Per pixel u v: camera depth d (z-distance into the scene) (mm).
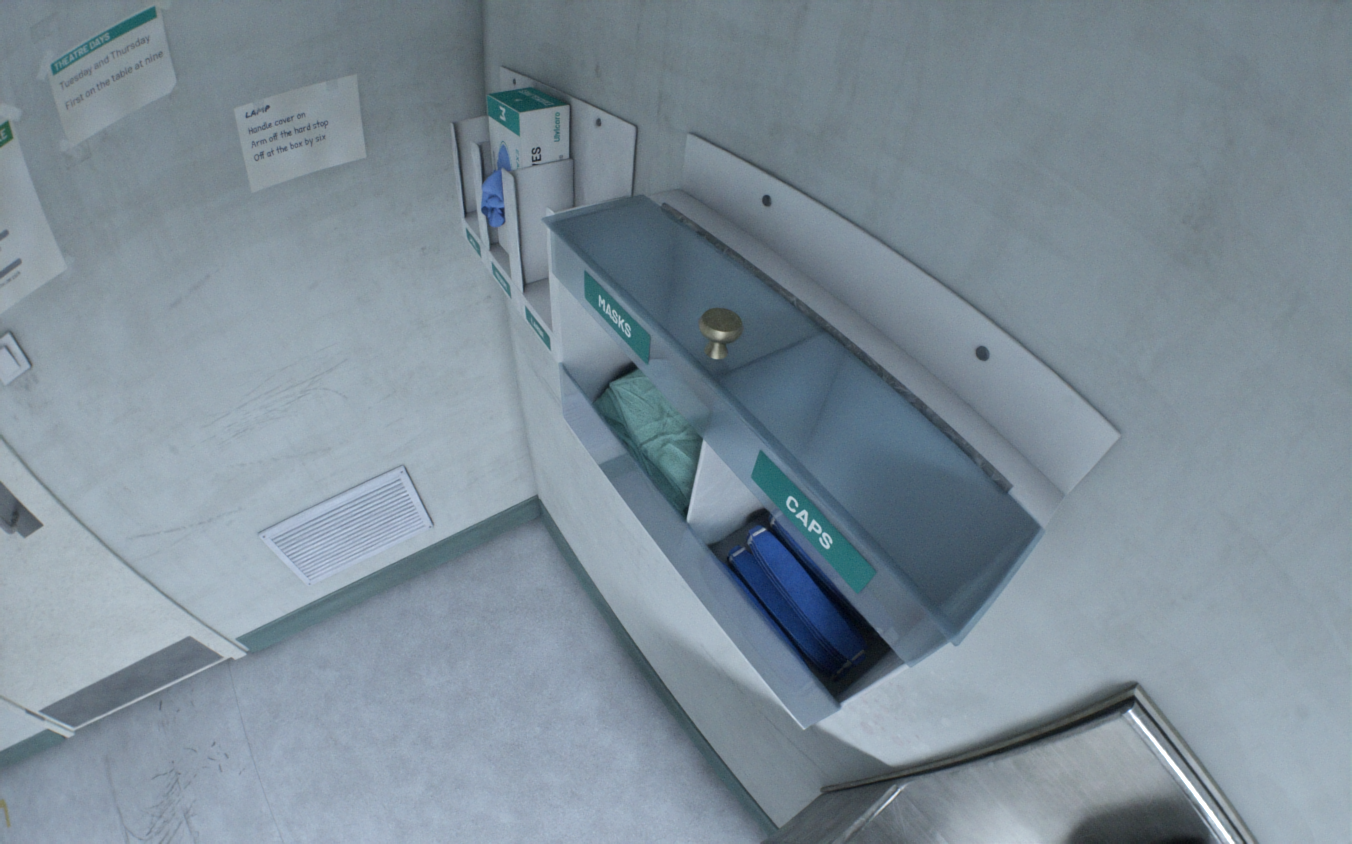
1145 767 220
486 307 1109
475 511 1562
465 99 762
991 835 383
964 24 199
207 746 1000
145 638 918
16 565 511
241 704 1130
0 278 318
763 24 303
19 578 525
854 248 331
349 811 1022
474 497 1516
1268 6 69
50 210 353
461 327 1101
